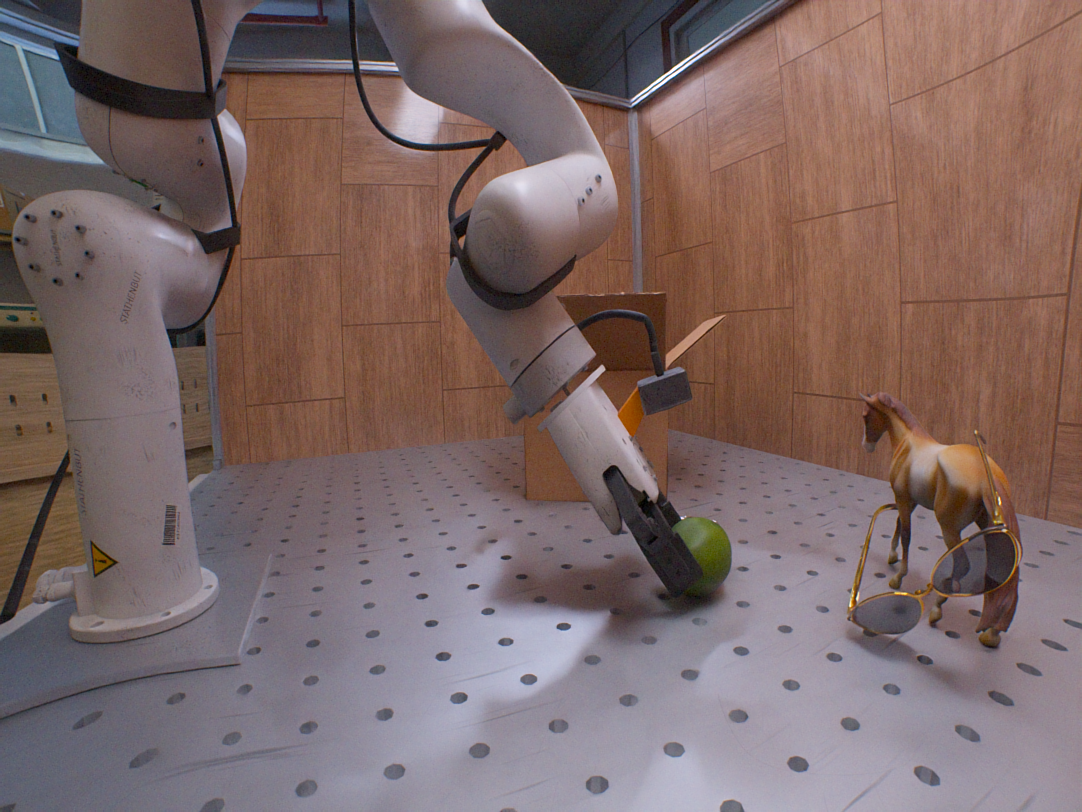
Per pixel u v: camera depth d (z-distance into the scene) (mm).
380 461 1000
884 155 663
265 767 225
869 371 739
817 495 681
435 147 444
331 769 232
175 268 355
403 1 311
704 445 1065
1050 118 468
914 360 659
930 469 336
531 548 552
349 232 1039
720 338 1080
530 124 405
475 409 1202
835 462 815
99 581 313
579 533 593
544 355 396
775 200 894
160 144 308
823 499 661
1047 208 473
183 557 357
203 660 300
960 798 189
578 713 289
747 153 946
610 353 670
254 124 917
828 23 712
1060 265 467
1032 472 503
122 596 316
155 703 260
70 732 239
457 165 1127
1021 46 485
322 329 1034
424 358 1139
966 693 250
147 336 323
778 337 924
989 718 230
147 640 310
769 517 610
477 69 353
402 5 313
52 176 2267
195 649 308
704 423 1151
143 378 322
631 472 382
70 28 2235
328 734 259
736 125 964
